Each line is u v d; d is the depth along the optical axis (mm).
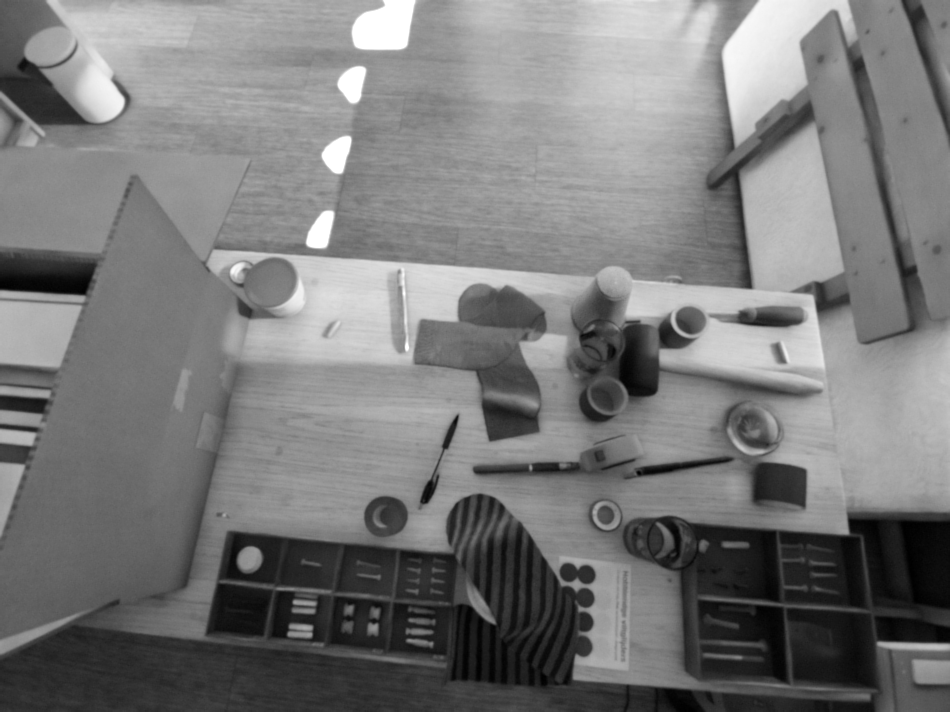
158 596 608
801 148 1385
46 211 645
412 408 687
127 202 417
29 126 1711
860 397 1107
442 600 603
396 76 1857
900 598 1227
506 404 665
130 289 441
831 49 1232
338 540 629
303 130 1774
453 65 1875
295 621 595
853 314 1072
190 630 595
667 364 673
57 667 1217
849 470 1109
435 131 1770
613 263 1592
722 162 1623
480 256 1601
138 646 1235
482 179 1700
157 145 1756
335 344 718
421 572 614
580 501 645
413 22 1952
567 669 568
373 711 1189
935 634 1096
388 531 589
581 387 696
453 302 739
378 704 1194
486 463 662
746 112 1647
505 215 1652
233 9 1983
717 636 589
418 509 636
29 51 1542
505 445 669
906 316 962
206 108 1811
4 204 651
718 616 596
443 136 1762
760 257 1496
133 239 434
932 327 974
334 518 639
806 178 1354
